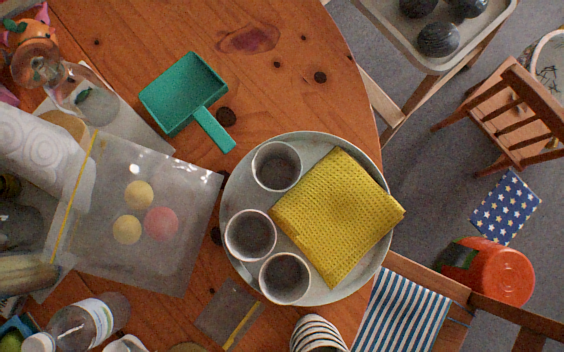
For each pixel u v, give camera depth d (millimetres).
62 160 509
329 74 624
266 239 580
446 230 1341
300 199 567
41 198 590
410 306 844
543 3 1466
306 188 574
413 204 1354
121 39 635
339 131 611
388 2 661
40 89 624
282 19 638
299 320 548
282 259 576
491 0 664
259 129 612
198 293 578
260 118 615
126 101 620
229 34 635
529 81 822
